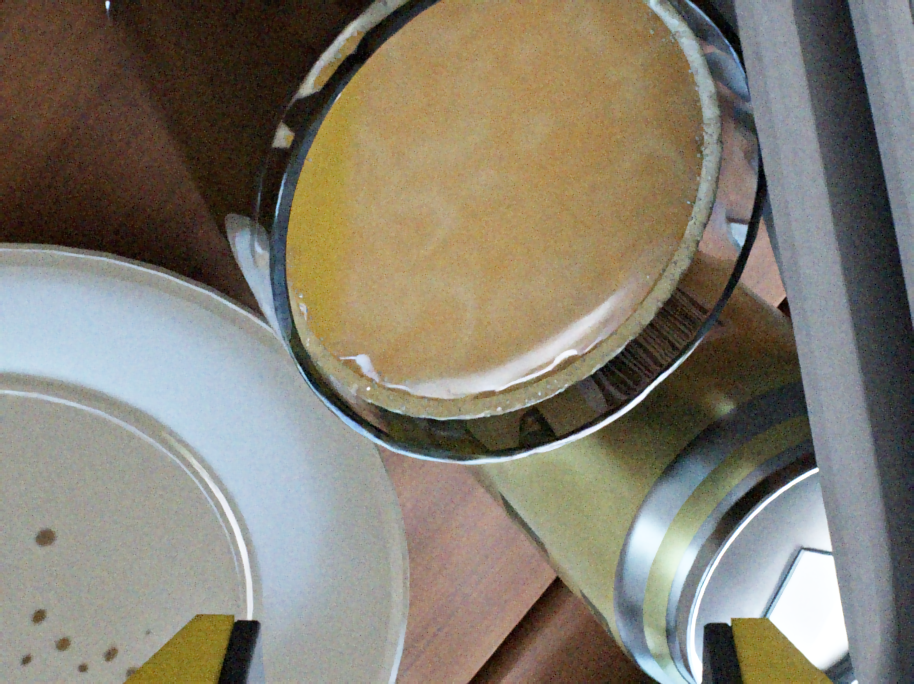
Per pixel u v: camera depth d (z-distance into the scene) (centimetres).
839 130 25.7
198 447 38.0
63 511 37.4
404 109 24.8
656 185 27.2
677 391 31.9
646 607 31.5
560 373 28.1
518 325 27.3
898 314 25.7
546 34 25.2
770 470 30.6
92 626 39.0
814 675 12.6
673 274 28.0
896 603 24.0
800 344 24.0
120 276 34.2
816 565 31.8
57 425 36.4
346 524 39.6
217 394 37.0
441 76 24.8
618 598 31.9
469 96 25.2
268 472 38.6
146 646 39.9
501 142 25.7
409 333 26.6
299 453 38.3
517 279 26.9
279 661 41.3
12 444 36.1
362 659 41.4
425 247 26.0
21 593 37.8
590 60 25.7
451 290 26.5
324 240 25.2
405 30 24.3
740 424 31.0
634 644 32.4
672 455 31.1
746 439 30.9
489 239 26.4
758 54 24.4
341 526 39.6
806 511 31.2
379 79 24.4
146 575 39.0
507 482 35.2
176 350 36.0
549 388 28.0
